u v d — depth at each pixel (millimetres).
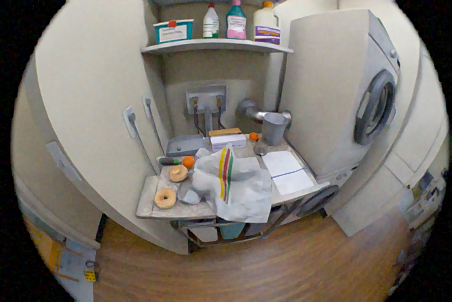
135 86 406
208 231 649
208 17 452
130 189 351
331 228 985
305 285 560
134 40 314
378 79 237
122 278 477
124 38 249
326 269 629
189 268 756
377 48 173
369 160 624
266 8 392
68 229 338
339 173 648
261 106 1006
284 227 1096
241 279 700
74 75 109
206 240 836
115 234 831
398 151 404
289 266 756
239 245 970
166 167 539
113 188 262
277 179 504
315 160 593
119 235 840
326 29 315
